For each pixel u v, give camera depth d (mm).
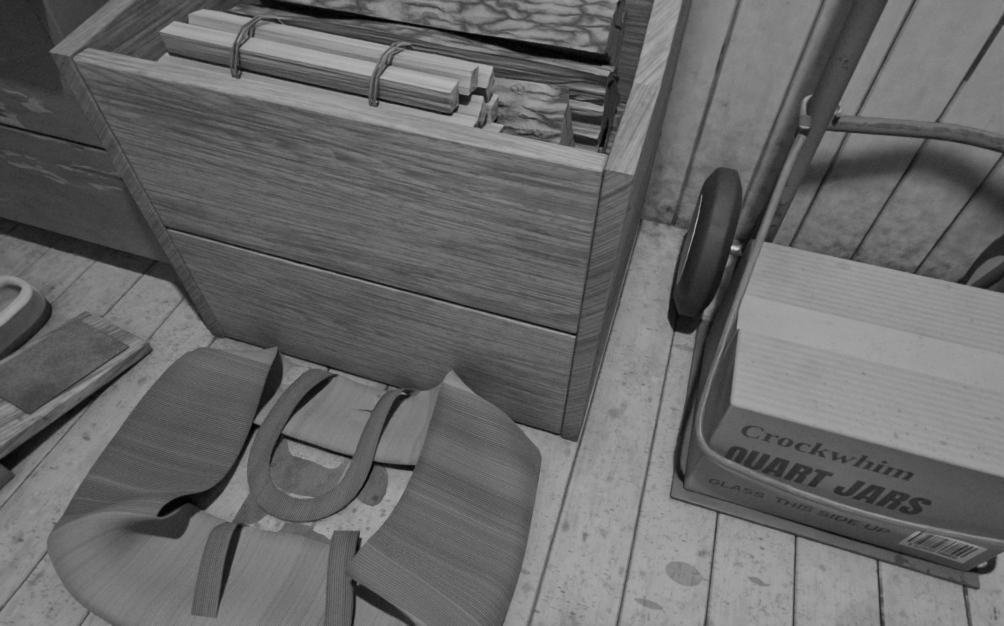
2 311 788
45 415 707
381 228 568
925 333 611
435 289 610
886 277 658
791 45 743
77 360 766
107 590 591
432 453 656
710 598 636
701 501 695
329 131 500
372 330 703
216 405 712
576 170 453
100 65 527
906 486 570
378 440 721
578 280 538
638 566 654
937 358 591
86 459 719
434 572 581
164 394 701
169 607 589
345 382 793
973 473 527
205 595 591
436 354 699
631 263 941
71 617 611
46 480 701
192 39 523
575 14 588
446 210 525
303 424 732
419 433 723
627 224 545
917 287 650
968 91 721
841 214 888
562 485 711
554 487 709
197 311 864
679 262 944
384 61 494
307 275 662
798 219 916
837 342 602
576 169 452
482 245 543
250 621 579
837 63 543
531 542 668
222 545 618
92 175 737
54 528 607
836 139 810
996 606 635
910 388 570
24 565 641
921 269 914
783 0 711
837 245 928
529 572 648
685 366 820
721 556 662
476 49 603
